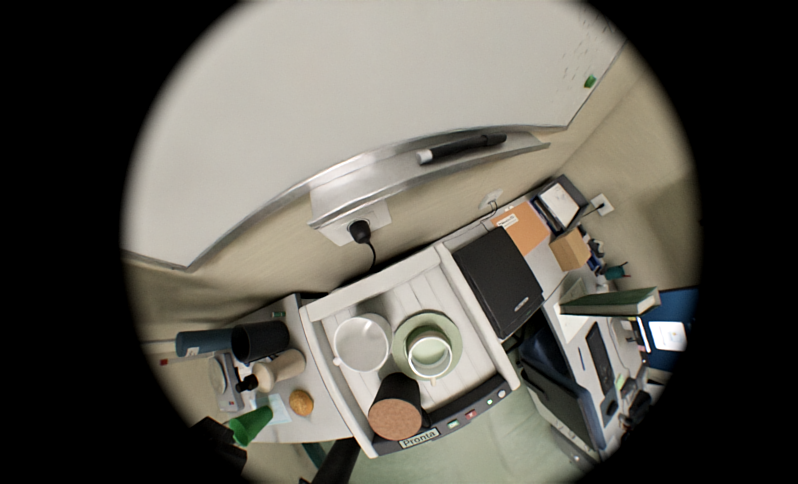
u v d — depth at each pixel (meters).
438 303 0.285
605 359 0.270
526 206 0.630
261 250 0.158
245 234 0.121
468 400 0.179
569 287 0.457
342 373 0.221
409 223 0.338
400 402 0.141
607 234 0.456
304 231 0.183
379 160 0.137
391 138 0.123
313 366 0.251
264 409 0.156
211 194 0.060
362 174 0.130
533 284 0.422
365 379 0.217
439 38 0.053
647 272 0.252
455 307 0.281
